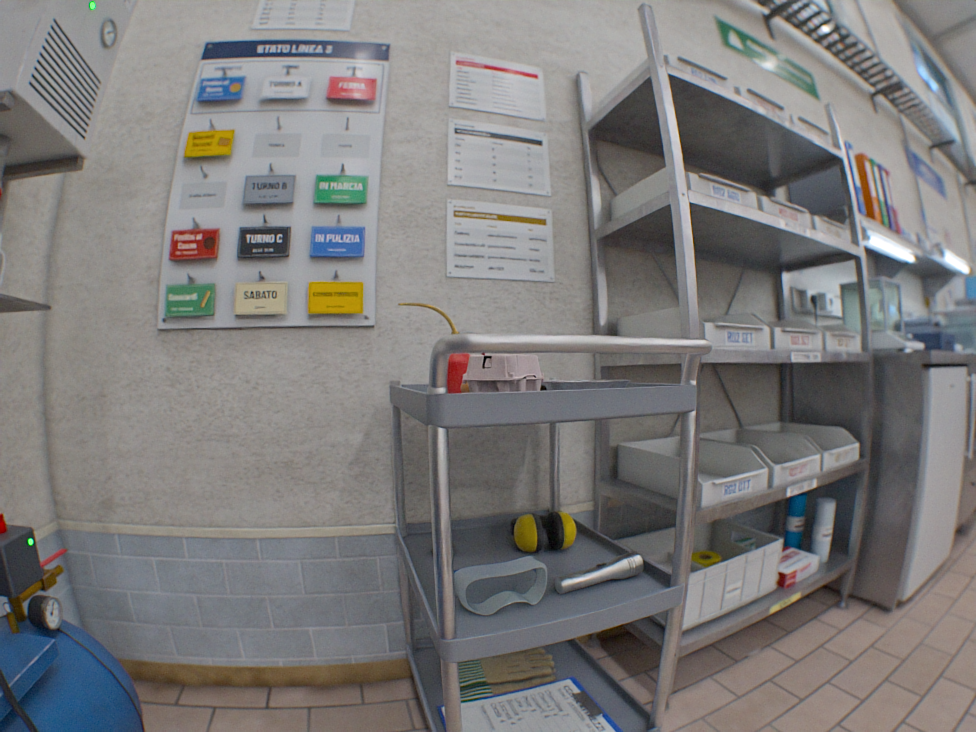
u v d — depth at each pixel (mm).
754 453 1063
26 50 331
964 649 707
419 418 596
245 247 939
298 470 1008
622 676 1049
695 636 918
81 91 497
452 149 1132
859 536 1149
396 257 1089
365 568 1046
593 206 1224
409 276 1099
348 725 846
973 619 807
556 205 1227
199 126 907
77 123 513
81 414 824
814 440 1329
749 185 1500
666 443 1296
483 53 1165
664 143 902
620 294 1287
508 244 1178
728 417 1426
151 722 687
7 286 628
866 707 675
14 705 238
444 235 1127
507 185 1179
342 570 1028
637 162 1323
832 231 1116
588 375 1250
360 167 1047
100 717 372
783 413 1507
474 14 1157
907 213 2084
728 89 986
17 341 677
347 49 1027
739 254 1393
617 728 686
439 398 534
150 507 881
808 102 1717
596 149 1233
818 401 1426
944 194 2464
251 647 939
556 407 579
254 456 975
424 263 1111
